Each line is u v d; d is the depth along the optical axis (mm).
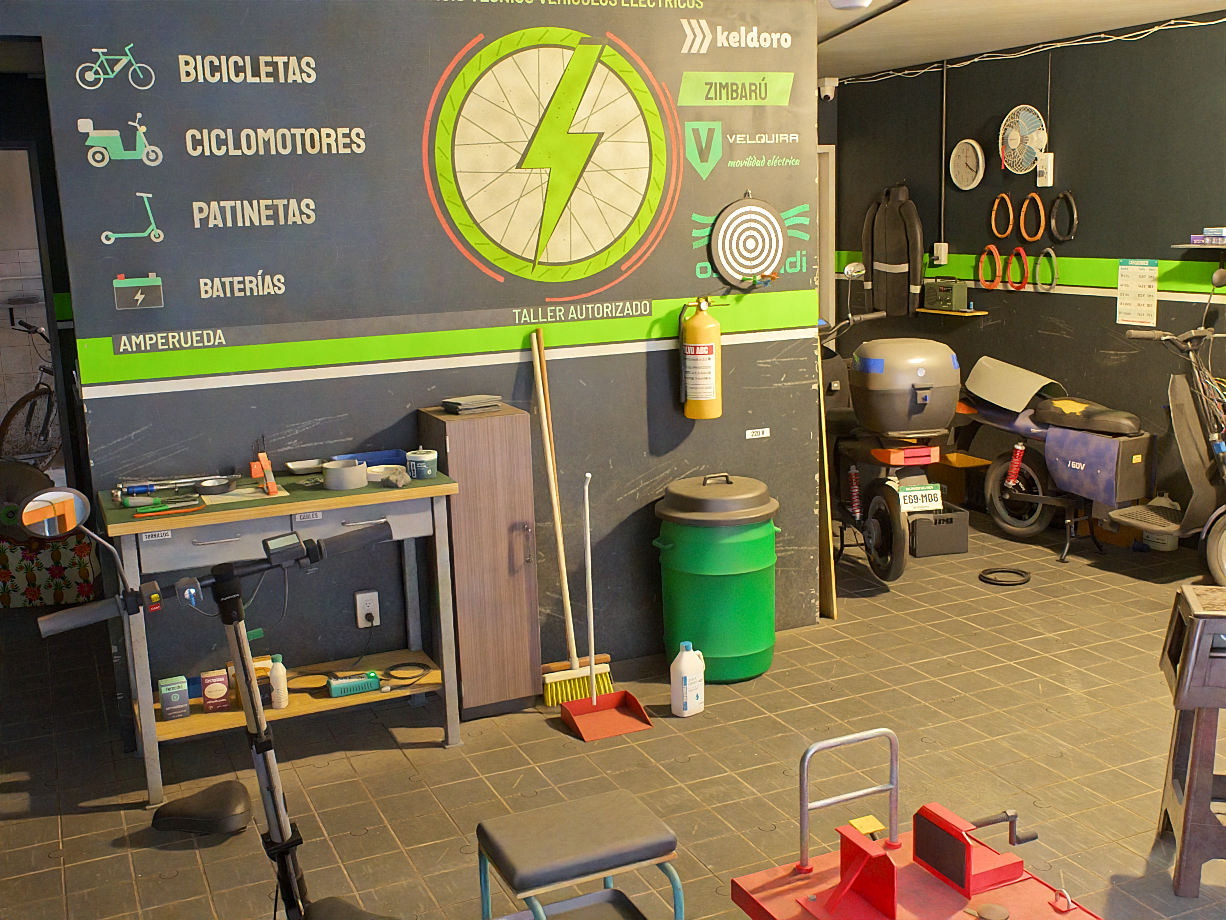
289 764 4039
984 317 7216
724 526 4436
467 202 4327
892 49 6669
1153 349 6151
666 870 2707
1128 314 6267
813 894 2846
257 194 4051
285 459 4221
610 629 4814
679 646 4606
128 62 3841
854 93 8088
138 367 3991
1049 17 5648
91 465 3982
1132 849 3339
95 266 3895
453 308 4368
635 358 4673
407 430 4372
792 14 4704
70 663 5040
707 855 3385
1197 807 3072
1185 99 5828
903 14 5394
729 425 4878
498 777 3894
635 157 4545
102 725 4408
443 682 4093
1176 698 3047
